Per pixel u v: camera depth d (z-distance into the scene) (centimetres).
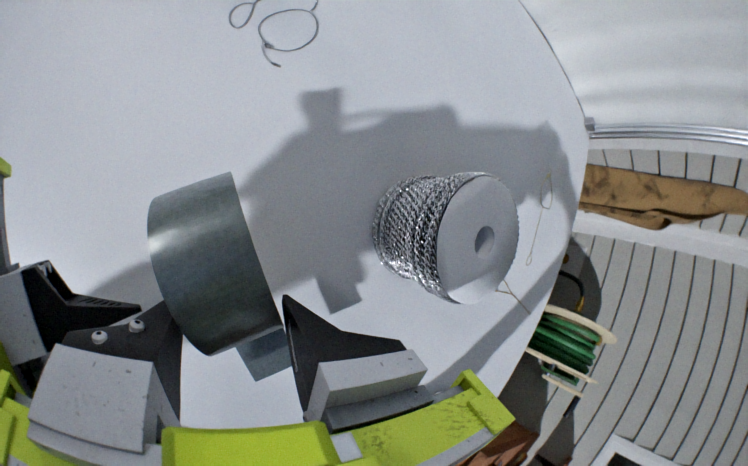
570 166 45.1
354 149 22.9
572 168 45.8
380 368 7.8
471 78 28.1
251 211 19.7
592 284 89.8
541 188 39.0
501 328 39.3
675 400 32.7
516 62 32.4
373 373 7.5
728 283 27.7
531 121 35.5
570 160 44.9
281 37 17.8
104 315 7.4
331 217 22.9
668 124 28.1
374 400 7.5
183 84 14.9
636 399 48.1
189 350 18.3
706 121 17.3
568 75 42.2
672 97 22.8
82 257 12.5
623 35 22.4
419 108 25.3
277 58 18.1
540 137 37.3
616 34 23.6
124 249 14.8
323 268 23.3
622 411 50.8
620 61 28.1
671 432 26.4
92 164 12.1
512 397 94.3
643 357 54.7
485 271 19.6
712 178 28.1
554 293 105.3
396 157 24.9
